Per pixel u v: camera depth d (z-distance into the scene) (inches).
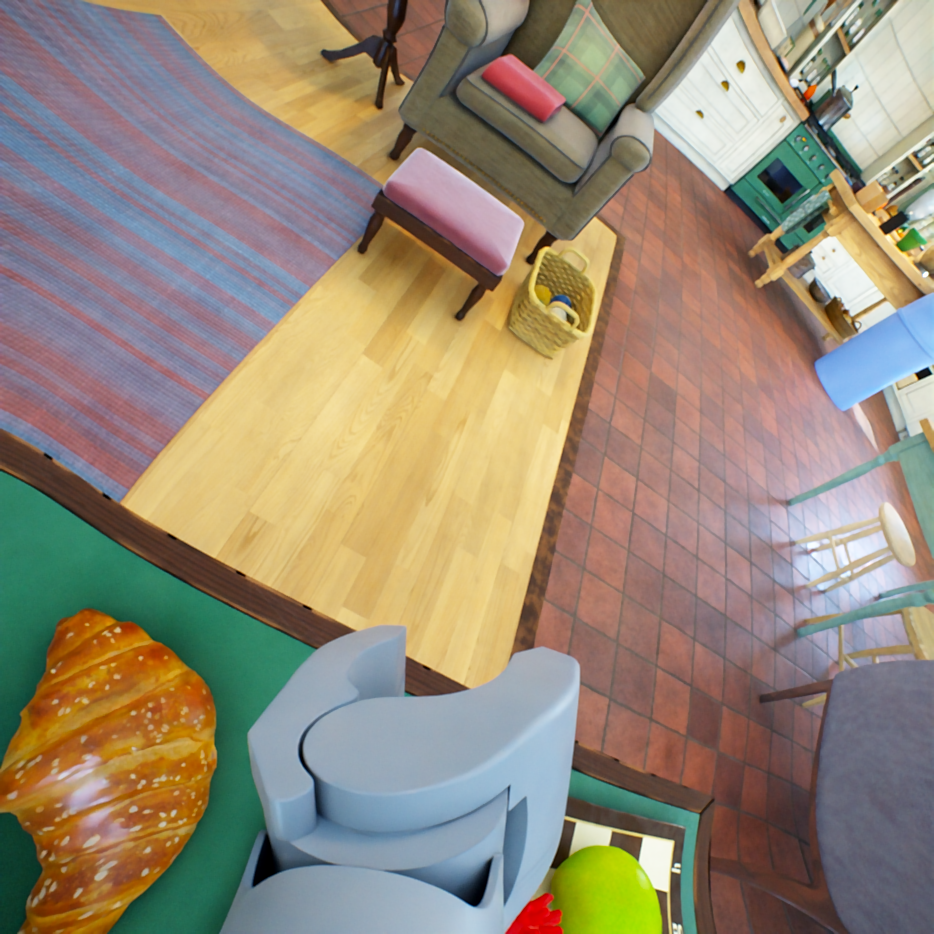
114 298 41.71
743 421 98.55
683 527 72.66
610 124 79.89
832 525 103.97
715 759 57.28
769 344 128.38
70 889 7.90
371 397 52.69
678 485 76.54
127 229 44.95
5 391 34.18
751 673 67.47
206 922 9.10
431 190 55.55
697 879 15.37
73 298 39.55
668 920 13.64
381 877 3.70
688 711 58.09
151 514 37.21
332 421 48.97
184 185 50.78
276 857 4.44
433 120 65.80
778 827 58.35
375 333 56.74
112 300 41.53
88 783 7.76
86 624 9.17
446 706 5.80
